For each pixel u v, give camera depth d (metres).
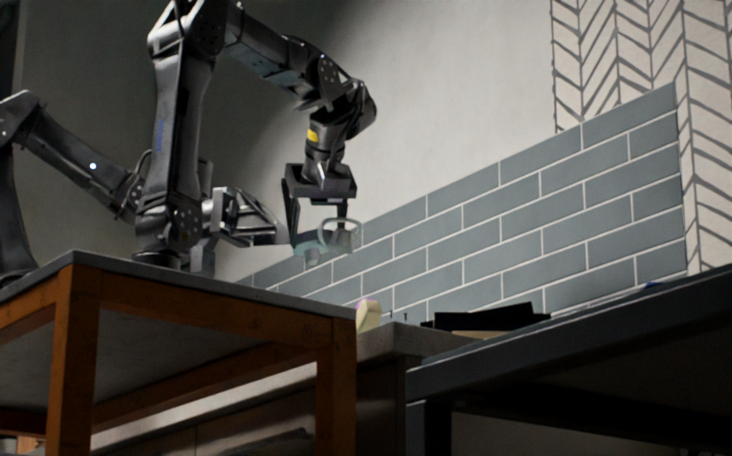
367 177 2.776
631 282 2.132
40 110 2.229
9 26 3.048
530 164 2.377
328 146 2.125
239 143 3.231
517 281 2.346
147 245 1.828
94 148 3.310
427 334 1.774
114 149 3.341
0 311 1.693
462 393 1.201
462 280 2.467
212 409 2.071
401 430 1.727
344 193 2.160
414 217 2.617
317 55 2.112
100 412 2.206
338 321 1.747
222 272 3.179
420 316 2.543
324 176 2.078
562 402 1.330
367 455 1.775
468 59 2.581
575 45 2.347
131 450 2.306
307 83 2.088
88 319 1.542
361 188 2.786
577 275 2.233
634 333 1.048
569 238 2.263
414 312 2.560
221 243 3.209
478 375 1.184
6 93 2.980
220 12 1.938
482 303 2.409
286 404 1.952
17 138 2.250
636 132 2.186
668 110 2.139
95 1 3.415
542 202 2.333
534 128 2.391
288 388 1.929
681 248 2.063
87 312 1.544
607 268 2.180
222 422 2.085
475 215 2.471
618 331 1.061
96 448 2.364
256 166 3.146
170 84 1.886
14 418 2.264
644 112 2.180
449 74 2.620
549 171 2.334
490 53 2.531
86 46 3.368
